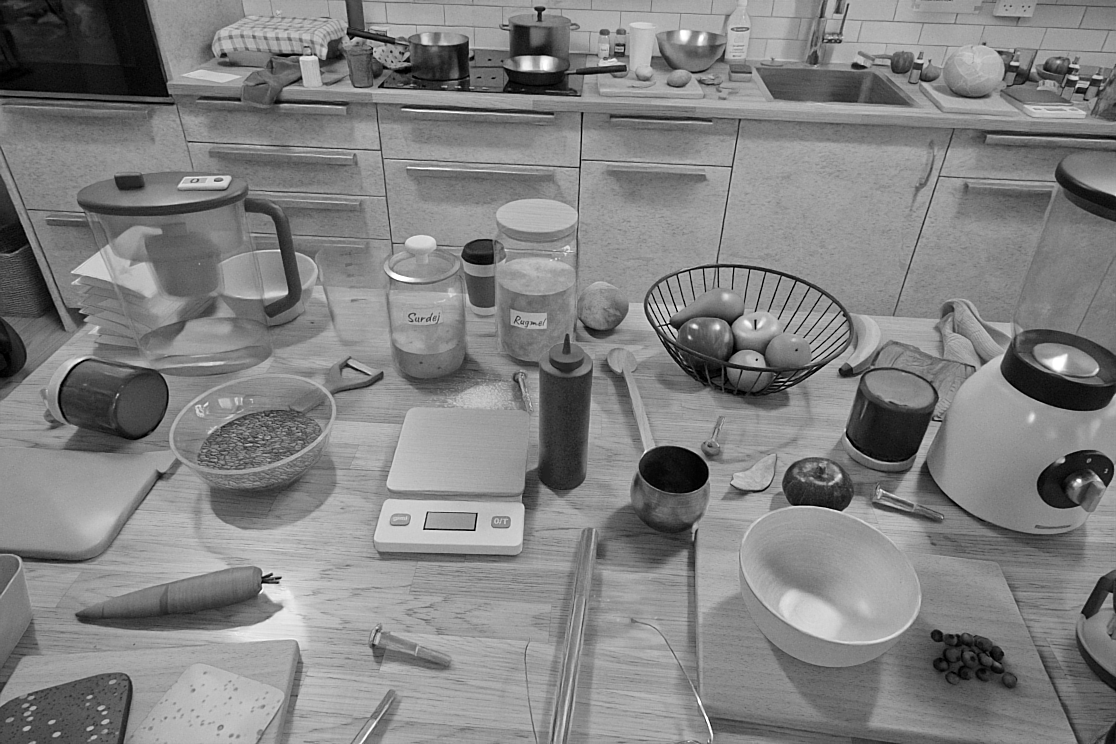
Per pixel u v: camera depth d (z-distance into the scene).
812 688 0.630
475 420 0.899
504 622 0.697
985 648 0.647
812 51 2.487
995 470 0.777
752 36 2.539
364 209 2.372
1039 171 2.171
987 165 2.170
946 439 0.833
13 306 2.845
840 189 2.238
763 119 2.112
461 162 2.270
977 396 0.794
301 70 2.147
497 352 1.065
